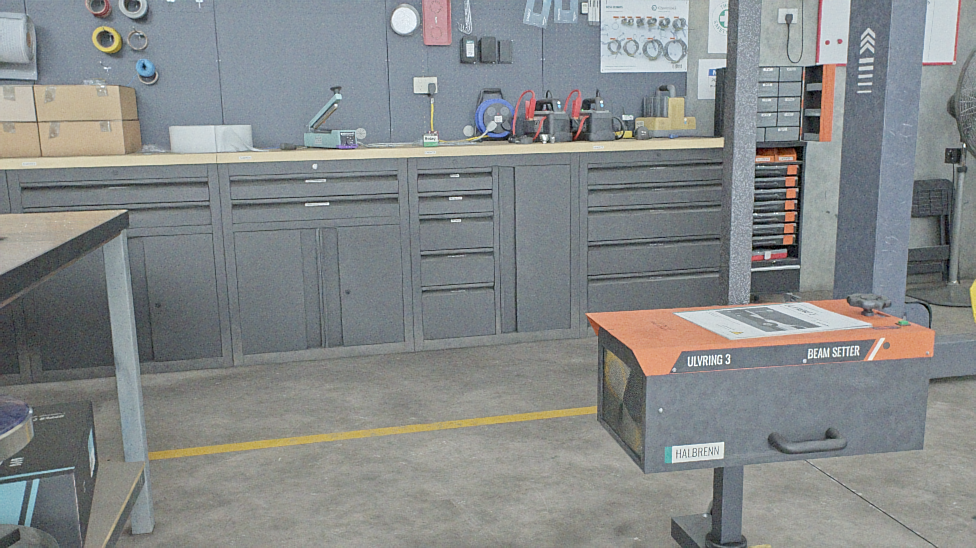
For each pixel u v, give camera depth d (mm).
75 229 1804
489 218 3934
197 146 3669
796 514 2311
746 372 1503
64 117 3538
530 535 2223
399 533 2248
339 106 4228
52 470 1745
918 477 2527
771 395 1521
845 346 1529
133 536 2264
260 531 2276
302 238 3763
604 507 2371
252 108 4136
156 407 3265
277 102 4158
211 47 4046
